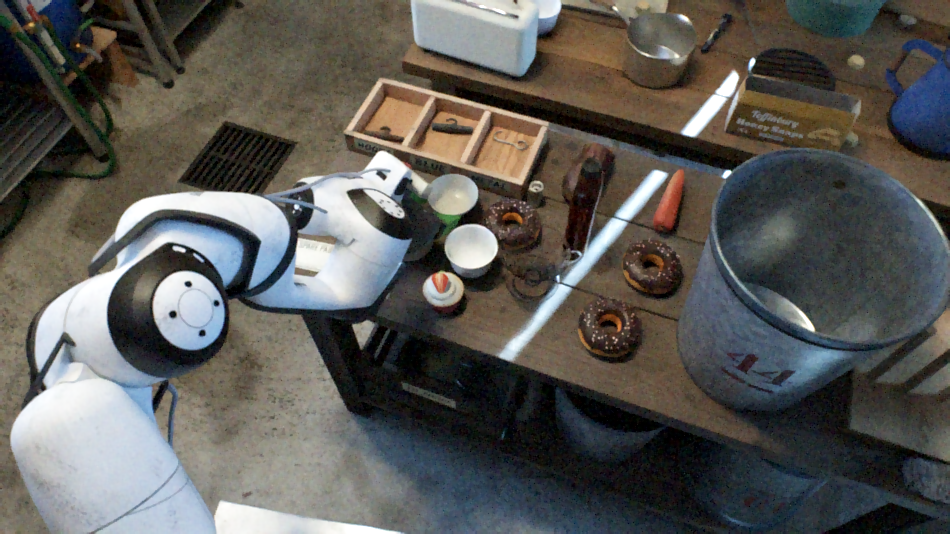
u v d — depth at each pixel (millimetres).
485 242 1180
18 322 1951
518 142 1344
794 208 1001
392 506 1665
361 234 906
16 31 1773
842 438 1024
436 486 1691
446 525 1640
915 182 1259
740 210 993
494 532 1630
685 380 1078
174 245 604
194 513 581
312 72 2520
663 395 1064
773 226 1039
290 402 1814
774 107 1242
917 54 1454
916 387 1048
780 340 820
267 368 1869
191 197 676
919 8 1541
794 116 1243
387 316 1145
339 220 910
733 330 882
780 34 1491
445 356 1711
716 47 1468
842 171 924
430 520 1646
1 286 2019
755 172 928
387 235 906
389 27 2658
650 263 1199
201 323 564
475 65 1440
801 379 894
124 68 2413
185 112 2412
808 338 777
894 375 1059
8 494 1683
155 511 549
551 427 1619
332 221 910
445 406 1546
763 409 1027
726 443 1048
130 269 564
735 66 1434
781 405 1010
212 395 1826
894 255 919
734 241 1060
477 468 1715
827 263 1036
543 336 1122
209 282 589
